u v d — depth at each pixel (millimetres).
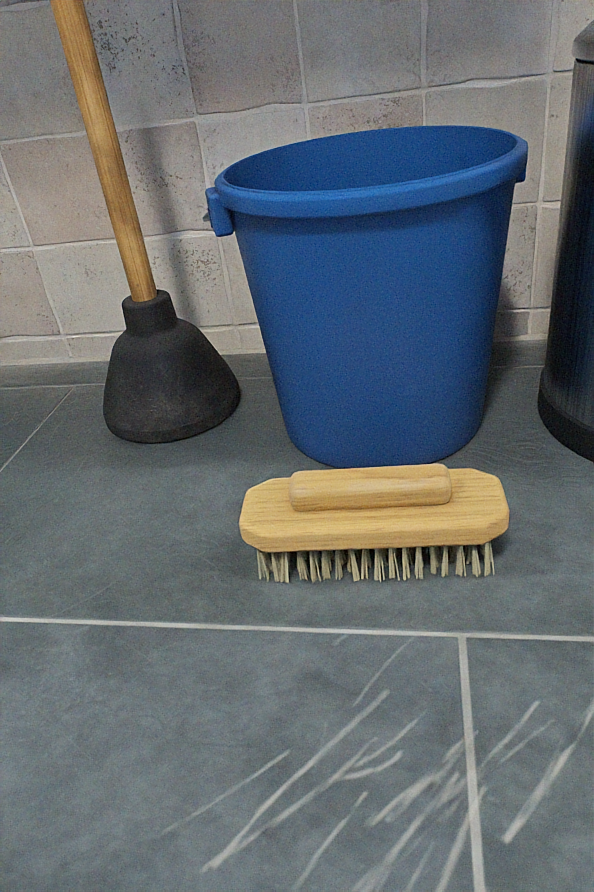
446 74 560
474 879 275
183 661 387
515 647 366
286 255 425
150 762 336
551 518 450
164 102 606
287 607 412
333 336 447
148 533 491
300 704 353
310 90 582
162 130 620
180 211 661
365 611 402
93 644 407
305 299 439
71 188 664
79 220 682
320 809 305
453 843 286
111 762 338
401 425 487
